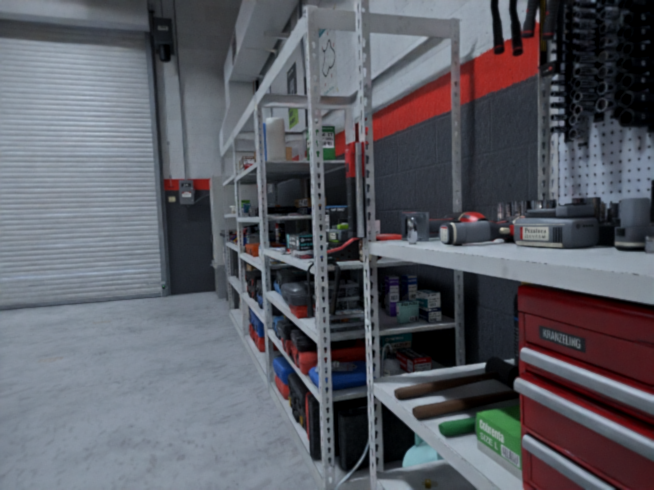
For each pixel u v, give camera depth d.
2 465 2.268
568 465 0.673
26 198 6.425
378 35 2.776
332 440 1.822
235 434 2.457
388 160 2.734
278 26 4.711
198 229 7.149
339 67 3.442
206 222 7.177
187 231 7.105
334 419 2.010
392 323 1.986
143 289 6.875
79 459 2.281
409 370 2.029
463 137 2.015
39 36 6.414
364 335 1.840
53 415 2.815
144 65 6.780
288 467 2.118
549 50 1.447
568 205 0.863
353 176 1.257
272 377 3.026
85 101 6.589
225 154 5.270
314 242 1.783
